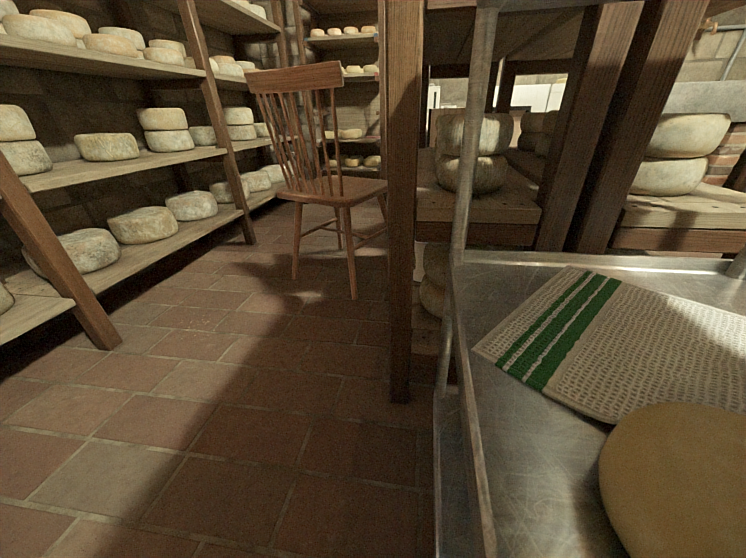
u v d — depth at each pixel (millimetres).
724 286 421
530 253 485
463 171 418
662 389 265
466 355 284
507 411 255
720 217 468
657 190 536
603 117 427
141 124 1370
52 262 867
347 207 1174
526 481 207
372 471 680
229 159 1604
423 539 571
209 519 608
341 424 784
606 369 290
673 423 181
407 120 466
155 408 841
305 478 670
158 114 1339
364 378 919
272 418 804
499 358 305
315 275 1508
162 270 1595
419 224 550
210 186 1824
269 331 1126
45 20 867
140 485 667
